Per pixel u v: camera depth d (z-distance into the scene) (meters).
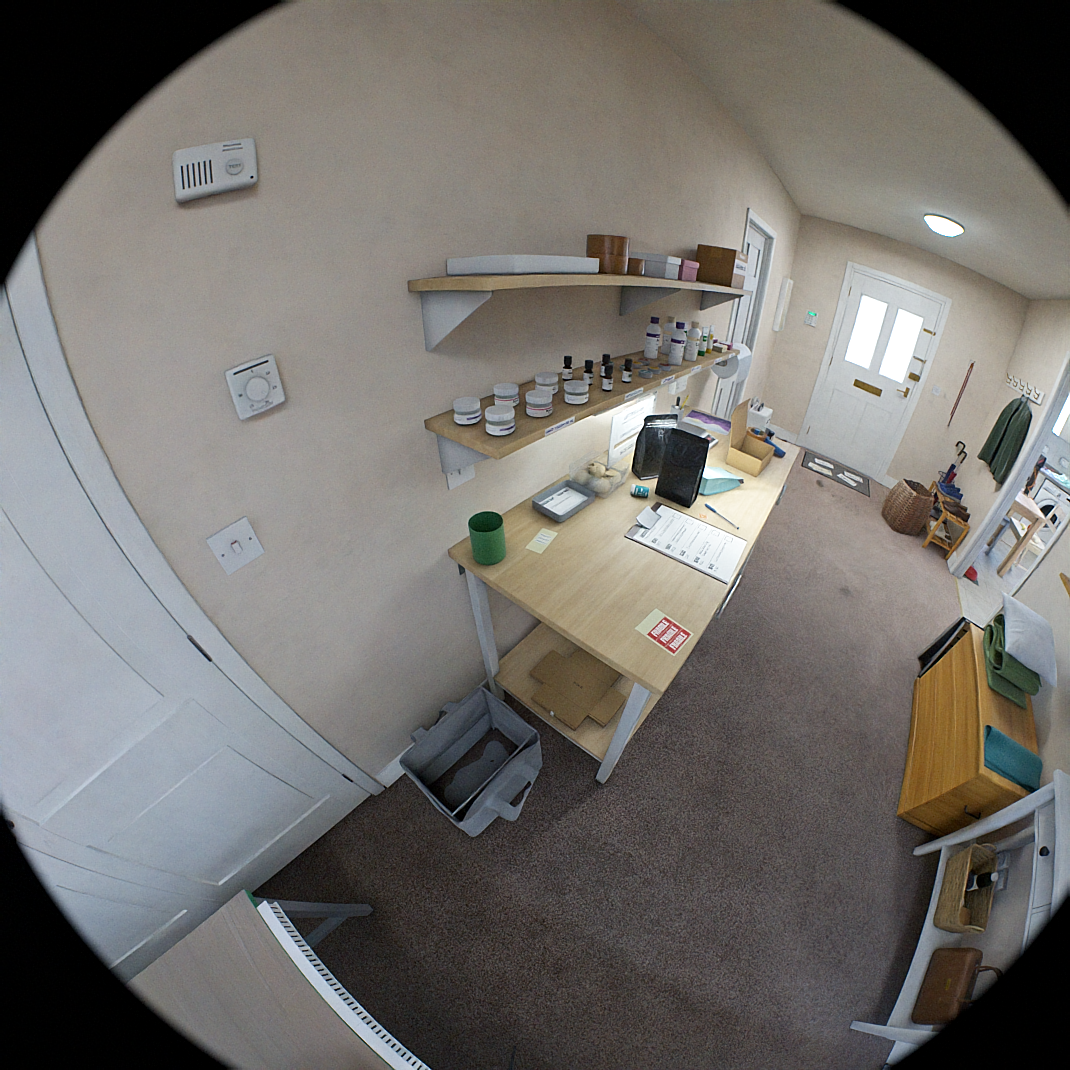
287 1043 0.225
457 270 0.587
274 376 0.480
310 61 0.211
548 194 0.700
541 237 0.764
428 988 0.726
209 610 0.550
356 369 0.613
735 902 0.964
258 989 0.294
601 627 0.864
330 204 0.406
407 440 0.784
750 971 0.751
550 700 1.347
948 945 0.490
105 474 0.316
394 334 0.636
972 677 1.090
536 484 1.248
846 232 2.309
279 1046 0.214
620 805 1.285
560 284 0.594
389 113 0.360
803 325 3.132
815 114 0.750
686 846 1.150
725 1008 0.658
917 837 0.988
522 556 1.032
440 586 1.091
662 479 1.232
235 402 0.448
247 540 0.569
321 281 0.475
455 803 1.265
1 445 0.162
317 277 0.466
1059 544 1.026
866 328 2.727
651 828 1.212
